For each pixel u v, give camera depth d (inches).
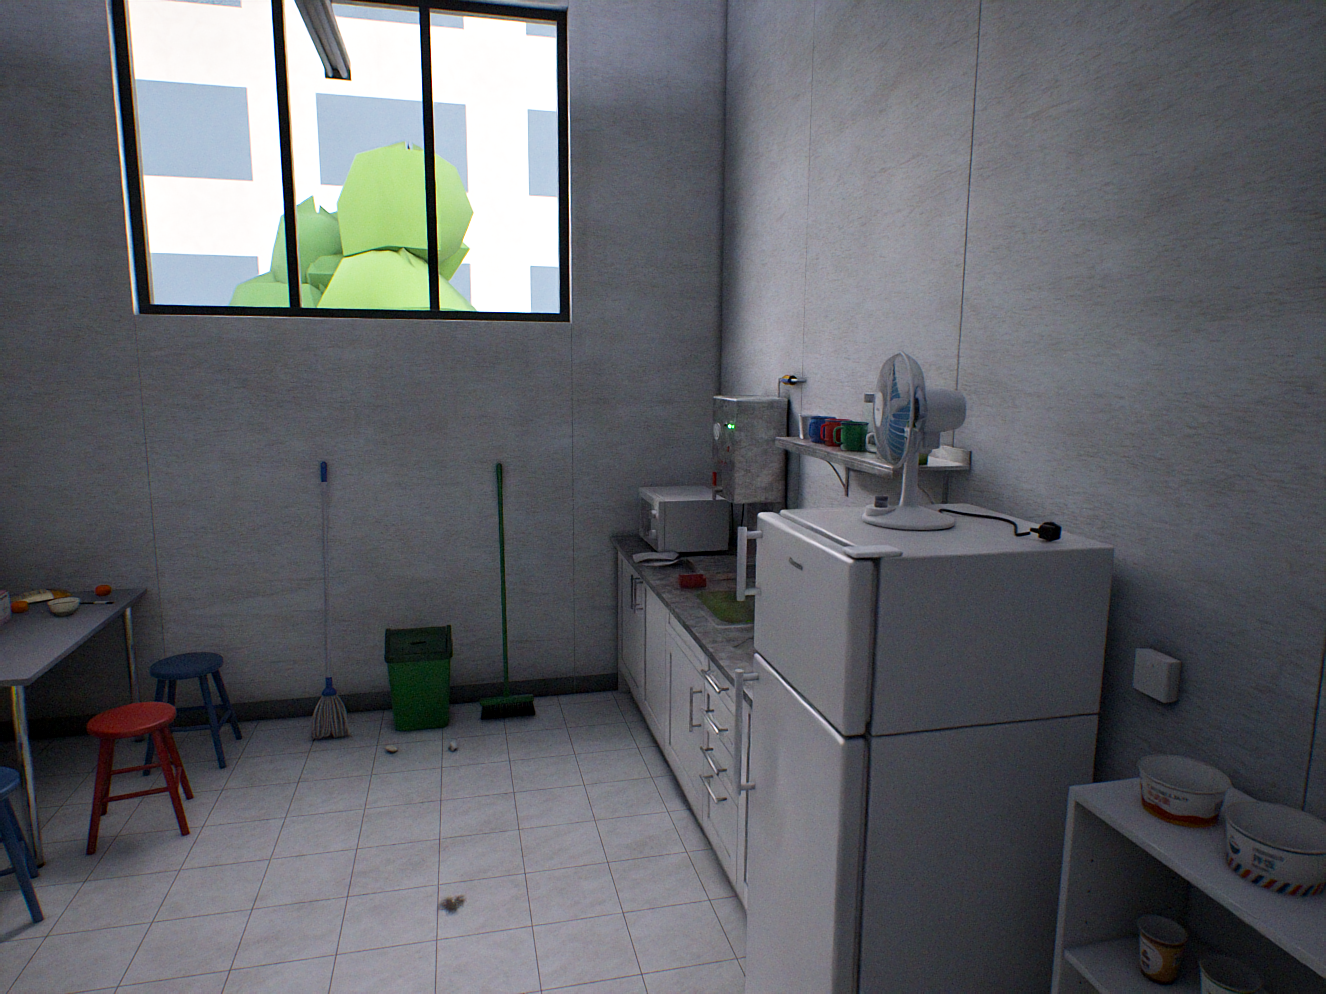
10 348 152.26
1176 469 68.04
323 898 116.36
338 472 168.72
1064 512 80.77
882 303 113.69
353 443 168.52
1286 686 59.50
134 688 160.64
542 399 175.90
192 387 160.17
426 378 169.85
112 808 138.77
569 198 172.06
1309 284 57.04
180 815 130.82
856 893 70.77
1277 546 59.84
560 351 175.23
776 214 149.55
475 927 110.76
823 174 130.33
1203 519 65.72
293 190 161.43
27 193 149.20
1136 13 70.57
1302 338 57.62
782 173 146.29
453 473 174.01
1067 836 63.86
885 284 112.75
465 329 170.13
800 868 77.71
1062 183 79.68
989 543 71.84
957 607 68.63
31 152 148.39
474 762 155.61
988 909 74.21
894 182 109.67
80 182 150.80
